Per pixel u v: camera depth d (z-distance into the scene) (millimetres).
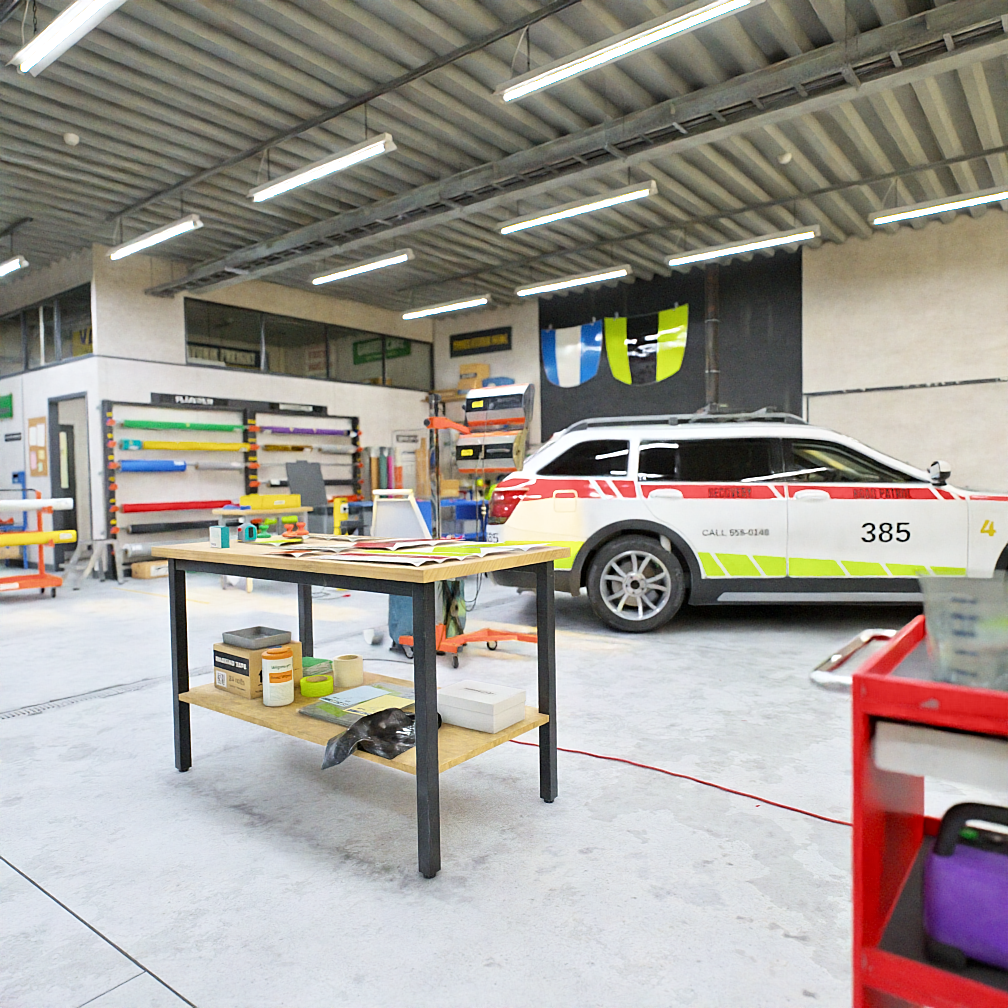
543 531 5157
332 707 2546
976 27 3801
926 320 8241
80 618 6082
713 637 4953
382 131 5865
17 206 7113
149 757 2979
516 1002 1555
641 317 10221
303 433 10373
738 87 5092
